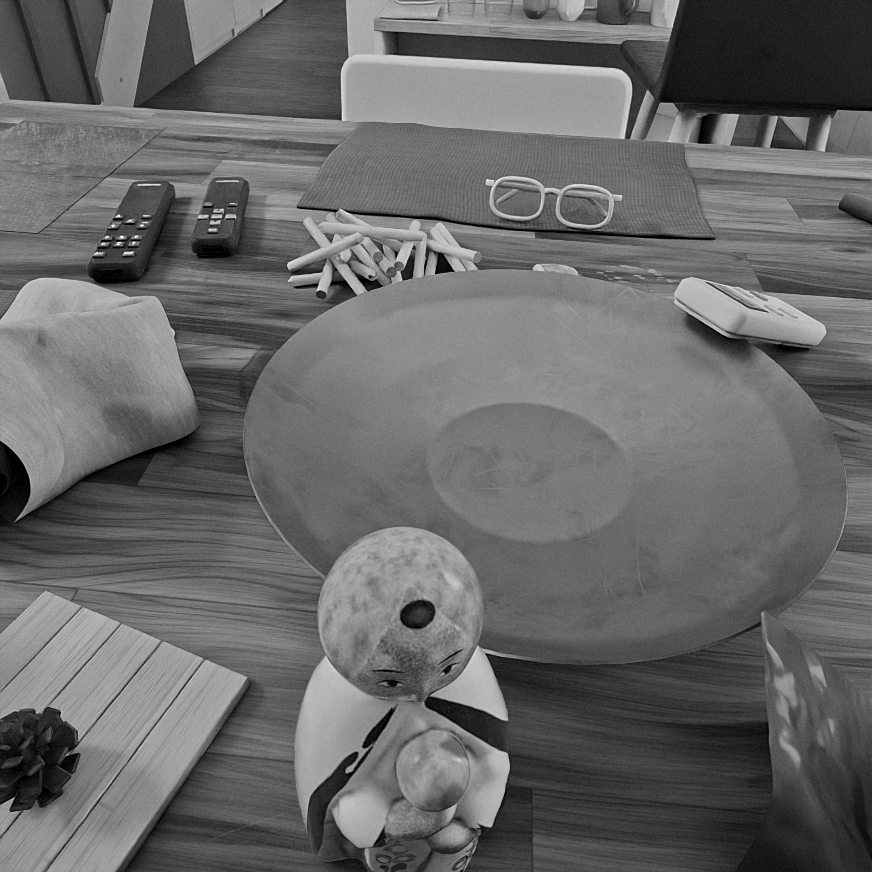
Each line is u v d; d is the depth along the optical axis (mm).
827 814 253
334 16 5062
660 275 640
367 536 193
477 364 502
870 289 633
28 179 758
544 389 492
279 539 392
